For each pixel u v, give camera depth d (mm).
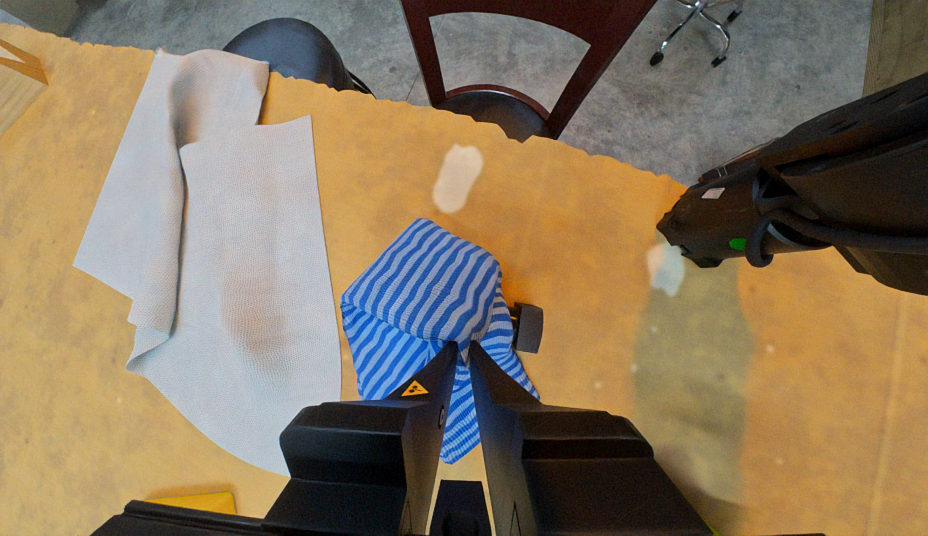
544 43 1191
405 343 140
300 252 185
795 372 140
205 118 213
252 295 167
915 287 63
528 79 1176
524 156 175
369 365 143
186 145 192
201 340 186
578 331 158
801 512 130
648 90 1104
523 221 170
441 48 1252
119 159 221
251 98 199
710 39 1100
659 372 149
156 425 184
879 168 56
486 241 171
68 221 222
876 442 130
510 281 166
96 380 196
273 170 193
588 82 362
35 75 246
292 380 169
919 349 133
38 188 234
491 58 1212
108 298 204
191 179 187
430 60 430
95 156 228
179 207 197
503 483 51
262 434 172
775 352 143
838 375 137
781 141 93
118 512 179
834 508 129
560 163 172
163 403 185
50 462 192
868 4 1032
